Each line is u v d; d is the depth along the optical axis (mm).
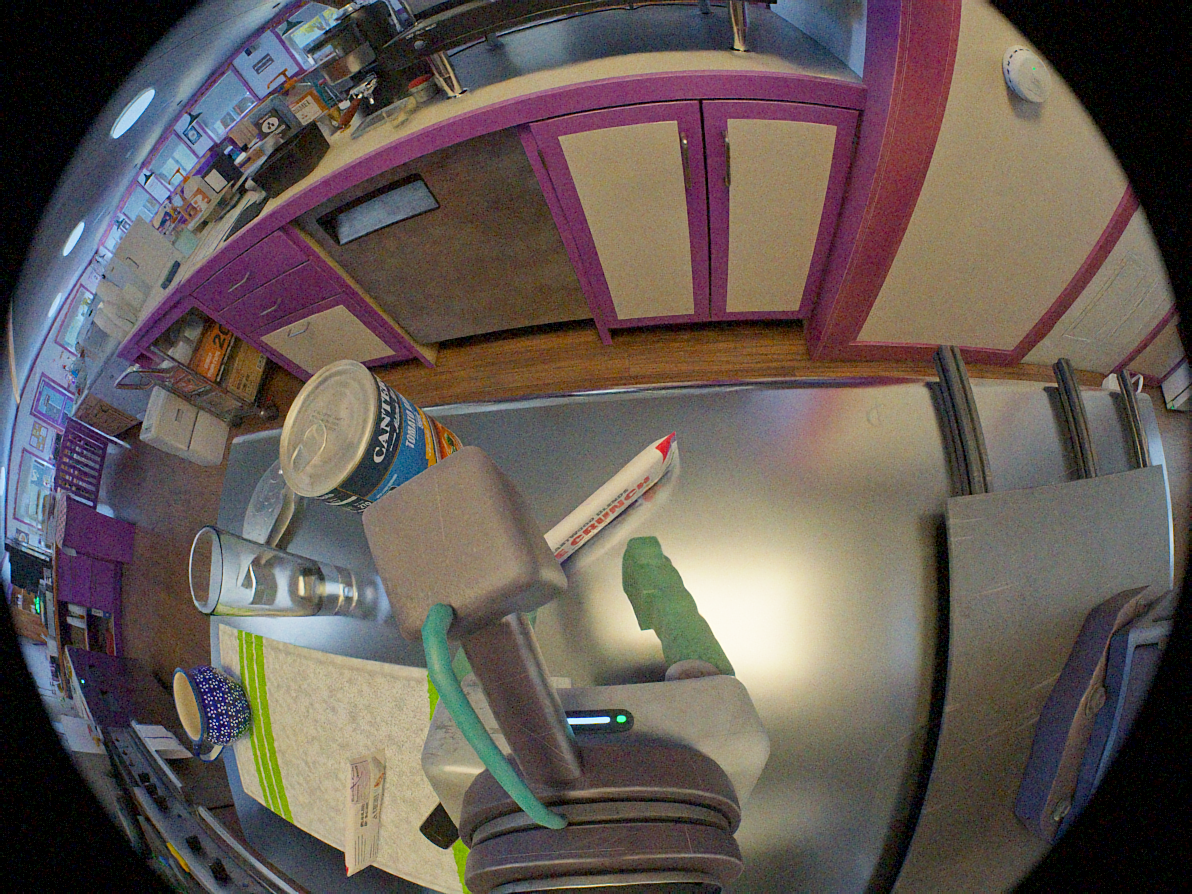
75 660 736
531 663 66
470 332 1385
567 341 1460
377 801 233
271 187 705
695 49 545
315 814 245
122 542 1878
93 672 844
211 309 1044
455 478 61
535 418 320
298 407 238
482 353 1528
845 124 531
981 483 209
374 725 267
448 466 62
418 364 1590
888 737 192
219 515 386
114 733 518
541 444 312
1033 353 946
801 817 188
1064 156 242
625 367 1379
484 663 66
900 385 264
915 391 259
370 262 1013
